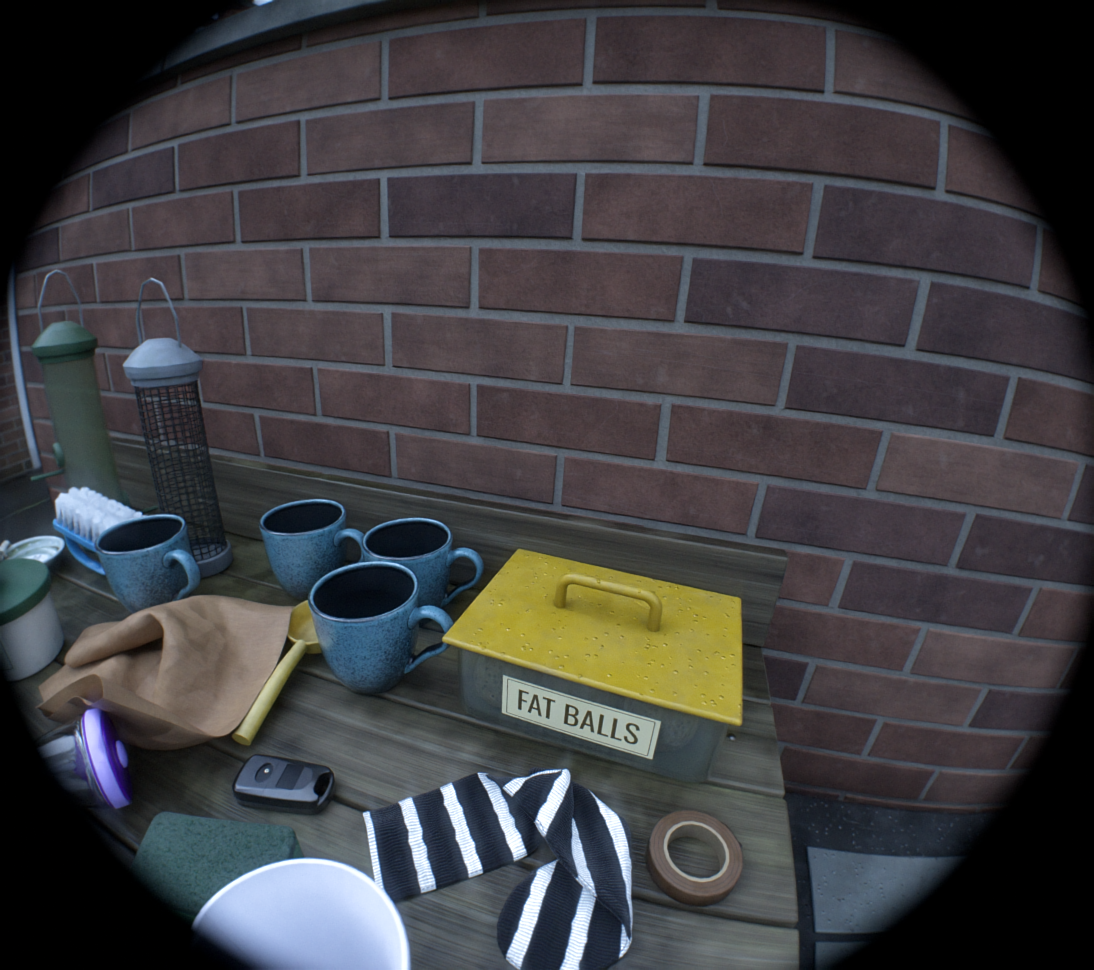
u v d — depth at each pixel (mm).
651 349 513
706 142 433
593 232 488
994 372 429
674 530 577
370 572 447
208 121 553
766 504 534
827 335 462
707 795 344
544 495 604
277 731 374
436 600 500
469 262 533
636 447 552
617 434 553
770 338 480
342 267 574
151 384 470
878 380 462
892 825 516
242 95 530
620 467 565
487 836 306
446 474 632
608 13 415
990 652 514
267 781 314
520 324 541
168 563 454
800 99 398
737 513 546
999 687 527
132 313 691
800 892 451
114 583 440
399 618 386
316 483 592
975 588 498
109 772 262
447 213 520
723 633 399
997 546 477
